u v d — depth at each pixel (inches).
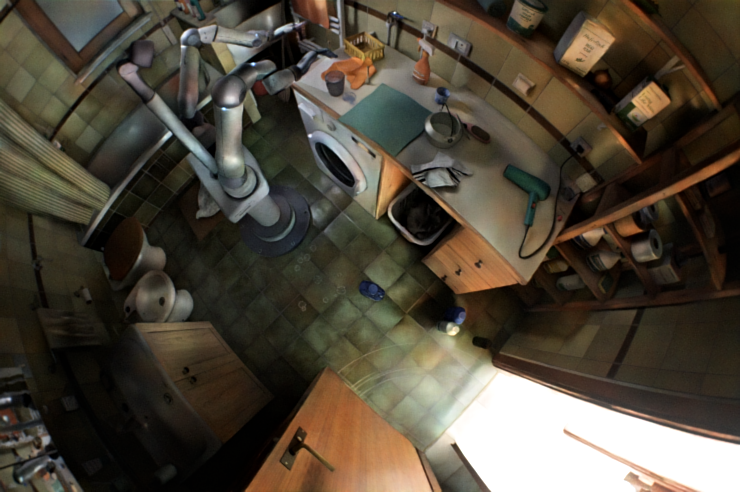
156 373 37.91
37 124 28.44
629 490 53.17
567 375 37.82
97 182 44.70
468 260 46.77
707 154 14.85
